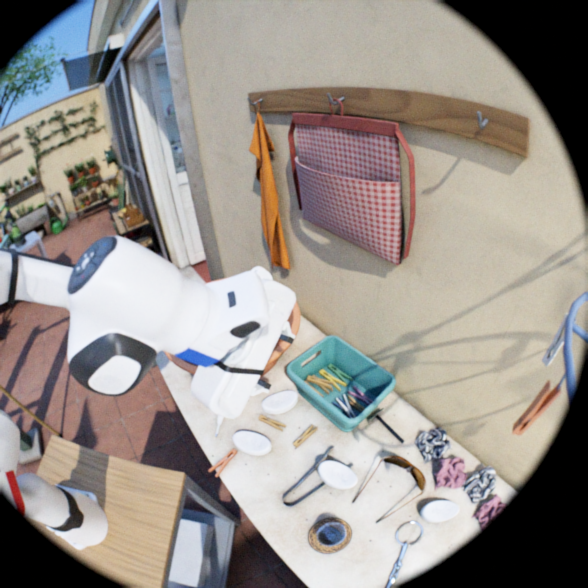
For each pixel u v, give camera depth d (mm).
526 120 220
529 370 347
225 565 775
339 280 780
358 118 460
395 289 613
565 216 228
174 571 671
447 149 375
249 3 536
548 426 300
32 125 3693
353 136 500
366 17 344
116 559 377
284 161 767
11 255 266
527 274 322
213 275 1574
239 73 739
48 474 548
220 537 885
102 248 247
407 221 516
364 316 744
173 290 280
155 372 1885
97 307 241
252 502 529
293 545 429
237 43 671
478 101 282
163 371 875
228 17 632
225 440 672
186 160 1221
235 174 1037
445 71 299
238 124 875
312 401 712
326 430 663
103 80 2985
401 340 651
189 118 1133
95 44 2398
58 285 323
